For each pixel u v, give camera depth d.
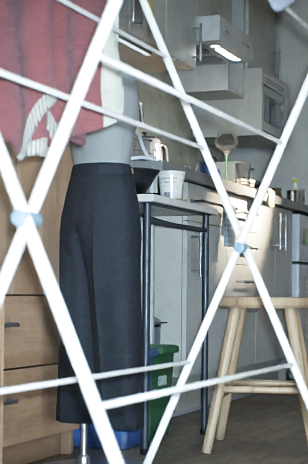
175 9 4.646
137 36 4.266
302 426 3.783
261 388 3.136
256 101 5.569
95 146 2.783
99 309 2.740
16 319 2.762
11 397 2.737
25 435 2.802
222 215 4.383
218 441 3.379
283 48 6.050
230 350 3.171
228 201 1.823
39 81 1.532
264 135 1.676
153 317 3.706
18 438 2.768
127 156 2.808
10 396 2.732
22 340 2.790
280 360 5.386
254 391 3.139
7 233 2.722
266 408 4.367
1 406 1.994
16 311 2.762
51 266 2.938
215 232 4.303
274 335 5.066
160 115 5.279
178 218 4.021
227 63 5.340
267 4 5.923
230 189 4.379
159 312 4.034
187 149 5.620
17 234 1.140
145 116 5.106
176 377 4.080
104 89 1.715
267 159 6.058
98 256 2.741
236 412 4.210
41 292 2.885
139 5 4.284
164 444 3.301
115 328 2.728
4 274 1.143
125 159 2.804
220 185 1.827
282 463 2.952
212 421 3.132
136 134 3.941
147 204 3.113
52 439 3.044
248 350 4.694
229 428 3.708
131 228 2.761
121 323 2.728
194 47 4.860
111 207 2.748
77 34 1.691
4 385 2.705
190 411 4.210
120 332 2.727
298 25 6.024
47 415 2.913
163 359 3.474
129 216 2.760
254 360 4.774
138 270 2.787
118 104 1.720
